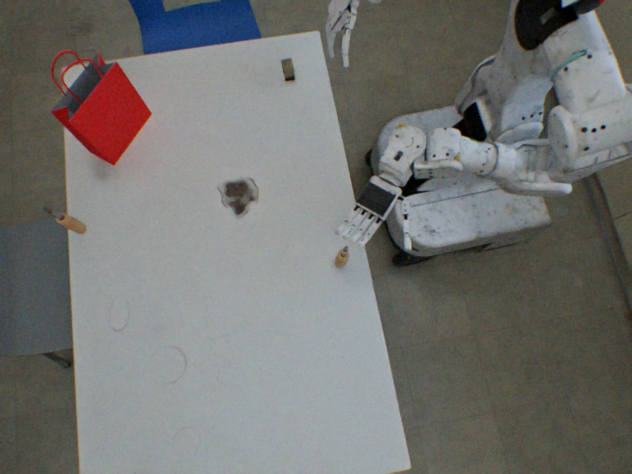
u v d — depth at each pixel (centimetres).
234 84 127.4
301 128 124.3
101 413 105.2
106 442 103.6
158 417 105.2
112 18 218.2
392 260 180.4
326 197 119.4
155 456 103.0
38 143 201.1
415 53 215.7
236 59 129.5
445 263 190.1
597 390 178.1
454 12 221.9
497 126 112.7
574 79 78.9
